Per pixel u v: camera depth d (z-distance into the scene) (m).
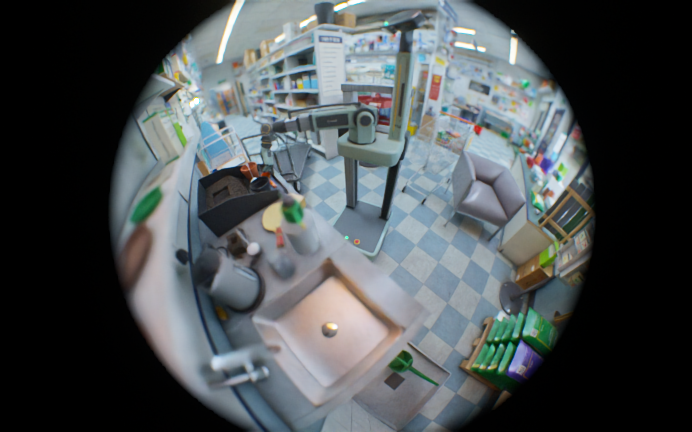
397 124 0.727
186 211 0.584
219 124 3.371
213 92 4.522
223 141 1.538
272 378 0.284
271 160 0.749
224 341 0.320
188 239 0.492
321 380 0.388
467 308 1.089
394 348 0.362
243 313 0.406
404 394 0.659
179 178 0.260
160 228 0.144
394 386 0.716
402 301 0.461
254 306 0.419
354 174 1.285
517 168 2.059
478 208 1.347
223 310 0.393
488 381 0.540
